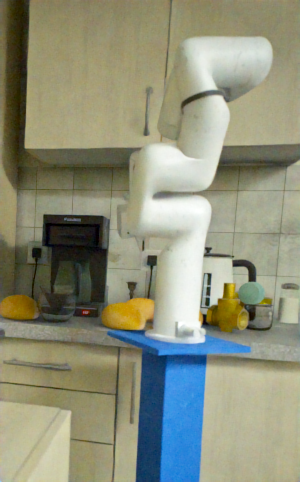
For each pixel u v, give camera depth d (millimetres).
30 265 2061
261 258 1852
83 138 1681
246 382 1348
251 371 1343
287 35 1521
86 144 1680
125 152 1724
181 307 1076
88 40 1656
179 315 1077
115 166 1960
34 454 710
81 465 1472
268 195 1832
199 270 1083
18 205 2055
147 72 1620
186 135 981
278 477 1347
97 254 1790
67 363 1460
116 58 1639
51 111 1700
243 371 1348
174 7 1588
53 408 912
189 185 1019
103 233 1648
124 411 1431
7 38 1836
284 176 1816
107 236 1762
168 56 1602
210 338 1147
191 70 922
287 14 1518
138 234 1094
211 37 945
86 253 1799
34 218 2043
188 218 1059
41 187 2027
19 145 2046
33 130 1719
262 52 935
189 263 1068
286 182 1816
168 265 1080
